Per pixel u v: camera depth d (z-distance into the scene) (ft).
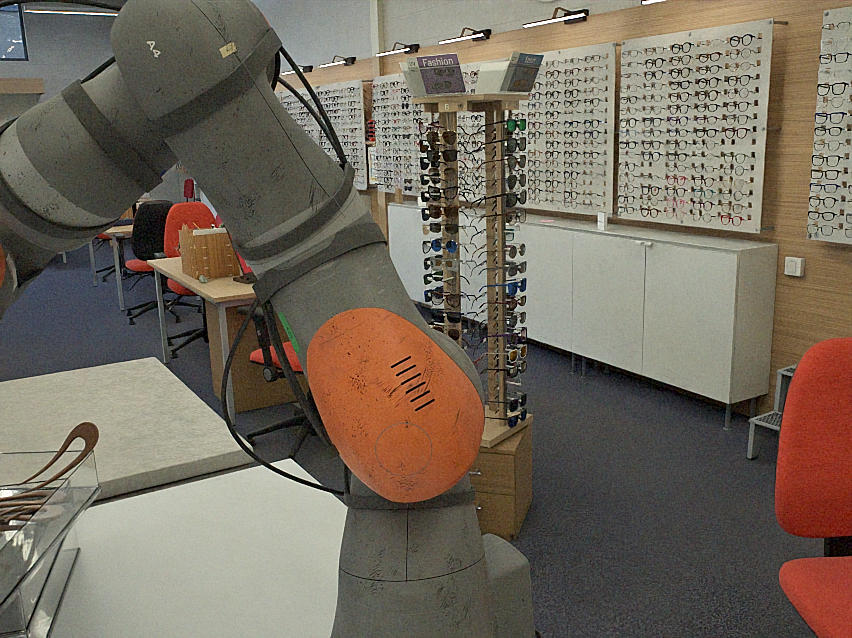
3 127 2.695
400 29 22.858
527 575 3.200
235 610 3.779
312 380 2.636
